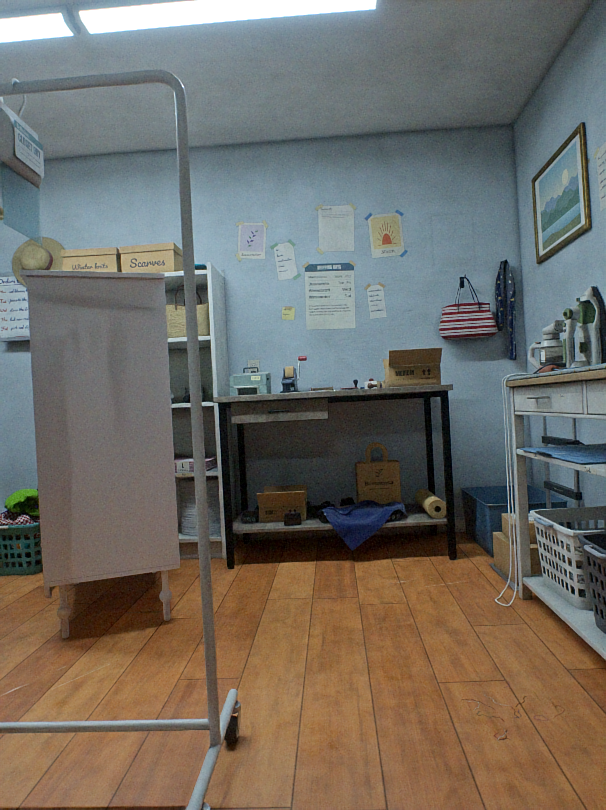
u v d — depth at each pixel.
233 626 2.069
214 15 2.187
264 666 1.735
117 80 1.169
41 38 2.329
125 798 1.162
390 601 2.241
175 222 3.410
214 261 3.402
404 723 1.386
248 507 3.404
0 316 3.456
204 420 3.372
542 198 2.912
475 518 3.012
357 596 2.320
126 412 2.064
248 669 1.720
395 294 3.355
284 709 1.481
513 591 2.275
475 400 3.339
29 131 1.225
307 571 2.707
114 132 3.158
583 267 2.516
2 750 1.352
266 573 2.710
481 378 3.336
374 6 2.184
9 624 2.197
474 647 1.787
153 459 2.094
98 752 1.328
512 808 1.075
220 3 2.135
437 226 3.341
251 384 3.031
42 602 2.444
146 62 2.538
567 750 1.241
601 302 1.843
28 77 2.594
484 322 3.203
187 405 3.016
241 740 1.350
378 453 3.367
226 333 3.361
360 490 3.166
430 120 3.217
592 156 2.370
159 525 2.099
